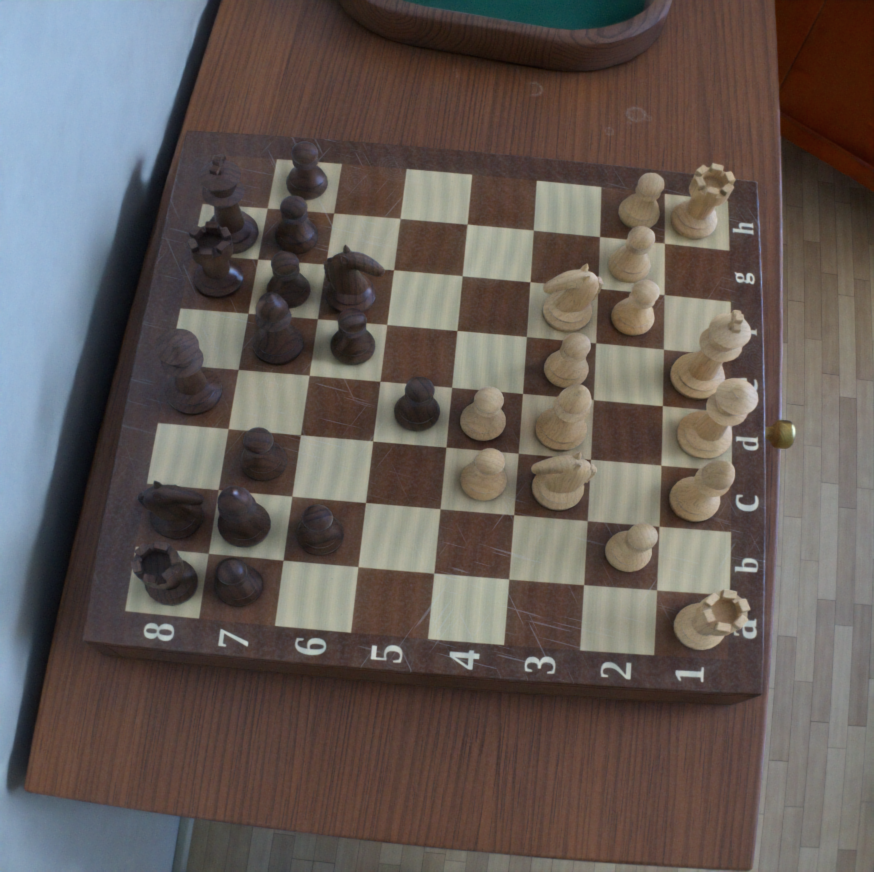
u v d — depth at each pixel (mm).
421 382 587
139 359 631
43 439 613
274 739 616
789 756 1304
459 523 607
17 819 634
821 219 1567
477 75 777
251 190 672
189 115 756
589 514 611
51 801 704
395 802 607
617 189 684
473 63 781
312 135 754
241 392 627
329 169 680
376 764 614
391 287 653
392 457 618
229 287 641
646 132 767
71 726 613
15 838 632
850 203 1579
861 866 1259
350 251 604
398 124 760
